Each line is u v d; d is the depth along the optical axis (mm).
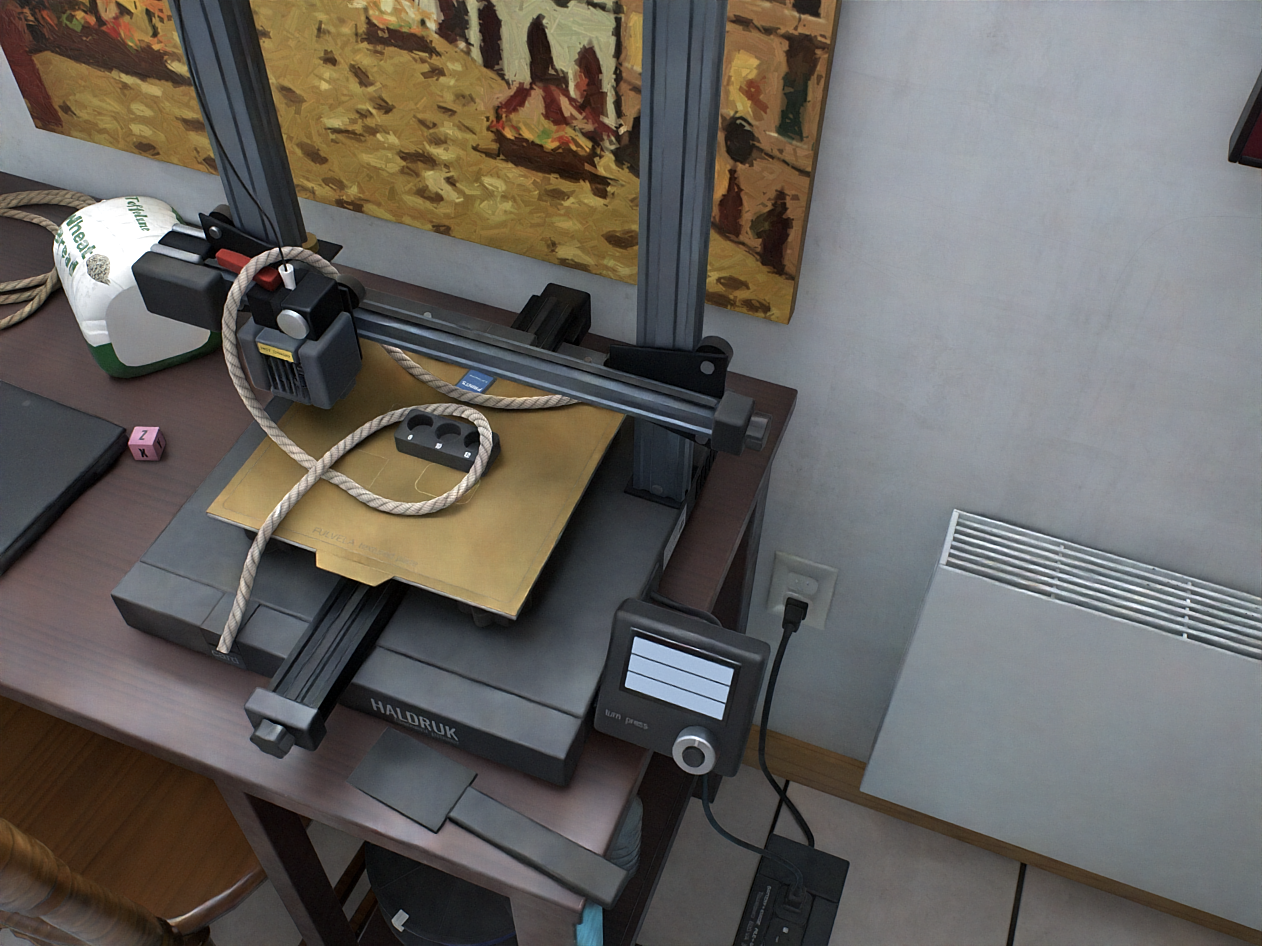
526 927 839
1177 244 845
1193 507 1014
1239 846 1191
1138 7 740
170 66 1055
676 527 888
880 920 1472
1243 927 1438
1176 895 1301
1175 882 1282
